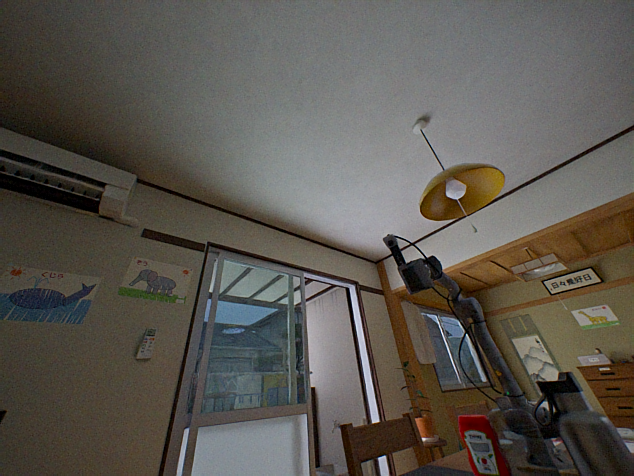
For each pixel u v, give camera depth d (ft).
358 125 5.144
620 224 9.389
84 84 4.178
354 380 9.946
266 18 3.596
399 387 7.892
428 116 5.070
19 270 4.007
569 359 11.260
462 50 4.099
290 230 8.279
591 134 5.708
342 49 3.981
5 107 4.411
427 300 11.863
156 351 4.566
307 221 7.906
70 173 4.656
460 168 3.572
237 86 4.355
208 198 6.722
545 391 1.374
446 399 9.037
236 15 3.547
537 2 3.633
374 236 8.942
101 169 4.903
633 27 3.974
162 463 3.883
